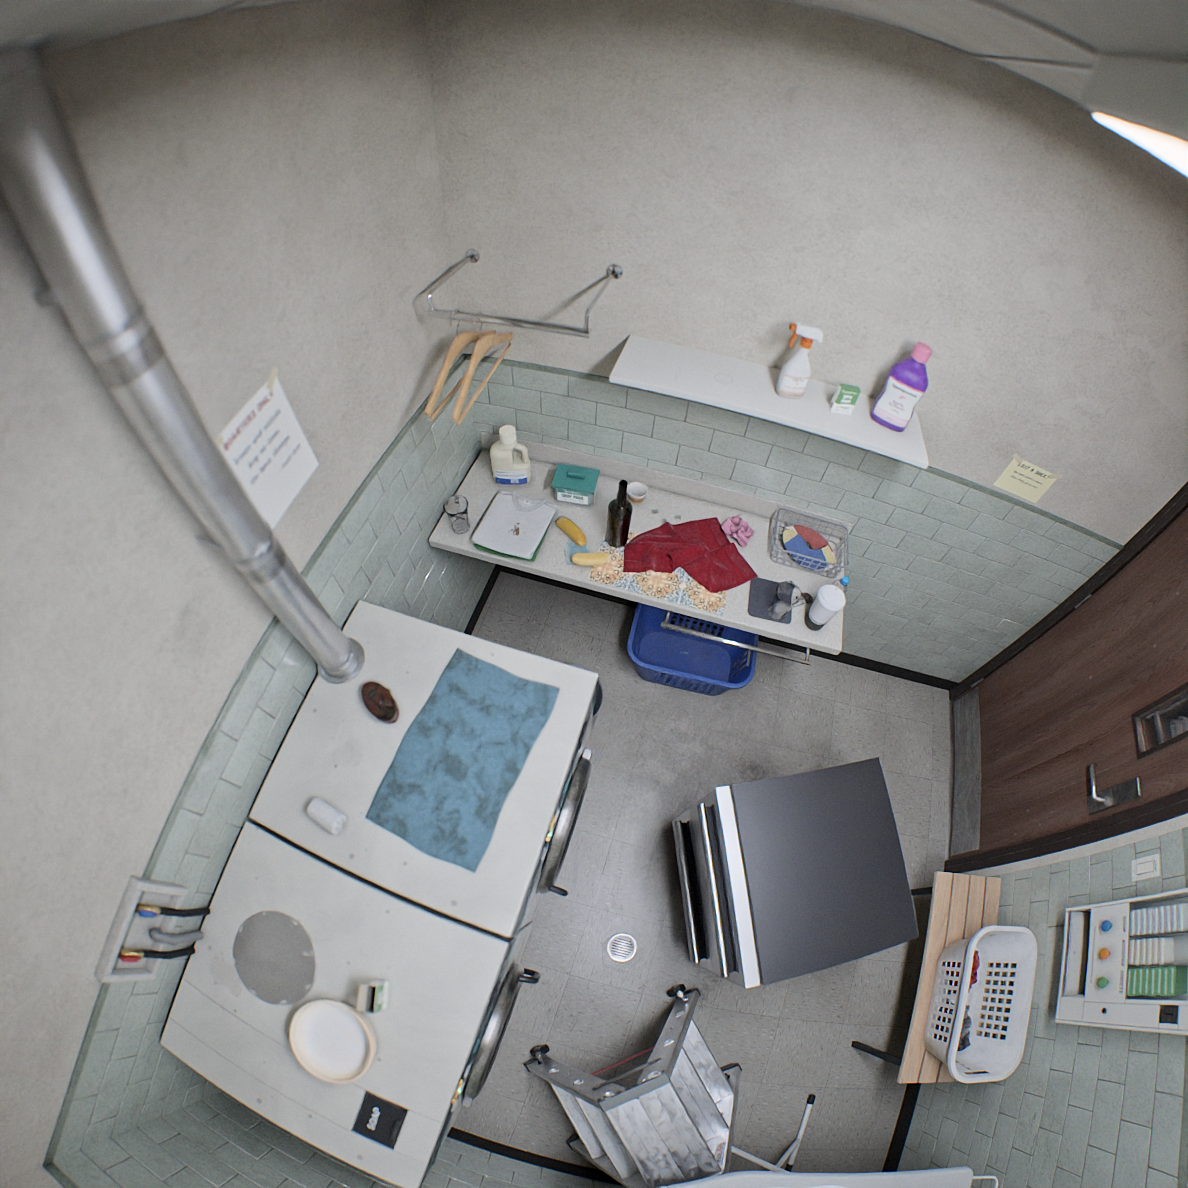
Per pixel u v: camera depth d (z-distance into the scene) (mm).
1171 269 669
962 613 1969
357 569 1461
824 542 1796
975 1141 880
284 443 1025
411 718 1274
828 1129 1309
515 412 1890
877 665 2485
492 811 1150
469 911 1022
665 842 2086
